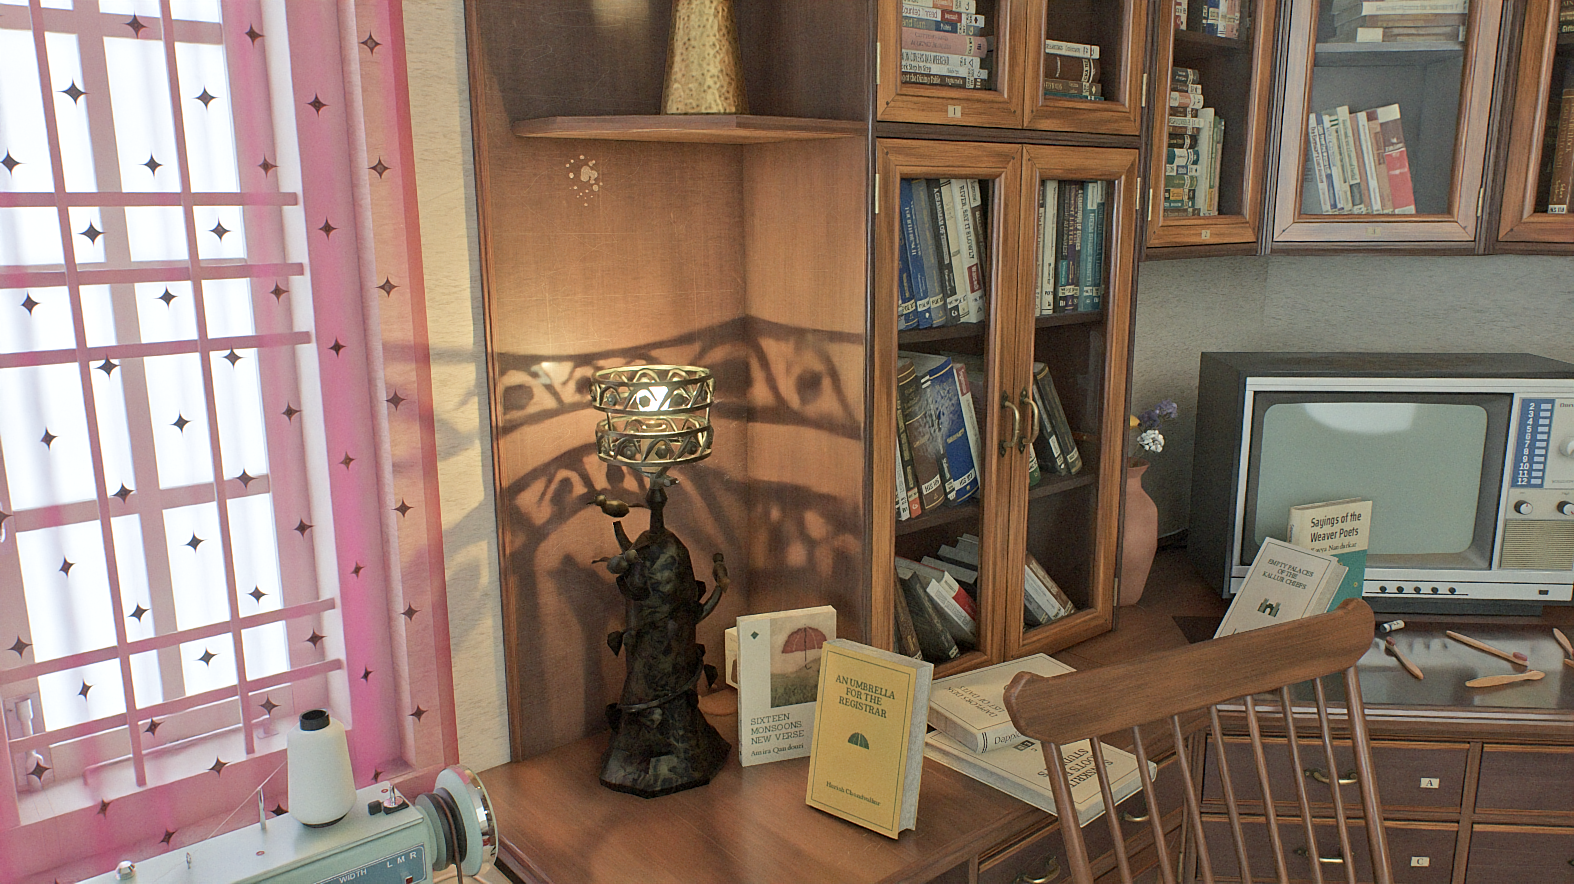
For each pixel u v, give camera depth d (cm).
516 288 145.0
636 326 157.5
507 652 152.2
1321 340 263.4
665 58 153.8
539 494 151.8
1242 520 205.5
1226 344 263.6
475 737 152.4
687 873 129.7
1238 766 177.7
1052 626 190.0
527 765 154.9
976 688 165.6
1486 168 208.4
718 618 175.4
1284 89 208.9
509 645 152.2
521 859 133.3
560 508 154.2
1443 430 200.7
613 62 148.9
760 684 152.6
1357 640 155.9
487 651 151.5
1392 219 211.4
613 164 151.2
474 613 149.4
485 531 148.6
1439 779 175.4
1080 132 174.9
